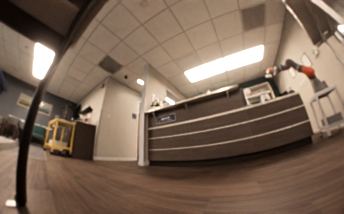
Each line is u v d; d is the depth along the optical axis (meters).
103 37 1.985
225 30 2.000
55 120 1.811
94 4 0.292
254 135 1.243
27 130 0.202
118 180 0.757
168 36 2.173
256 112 1.322
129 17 1.697
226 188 0.489
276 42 2.053
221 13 1.662
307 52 1.193
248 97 3.281
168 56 2.703
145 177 0.943
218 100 1.691
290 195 0.203
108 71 3.007
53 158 1.141
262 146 1.137
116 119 3.060
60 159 1.233
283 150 0.982
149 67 2.889
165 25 1.932
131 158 3.085
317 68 1.051
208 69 3.200
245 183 0.487
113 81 3.282
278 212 0.159
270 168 0.600
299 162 0.450
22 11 0.160
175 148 1.790
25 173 0.154
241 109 1.449
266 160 0.901
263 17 1.569
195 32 2.091
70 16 0.300
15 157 0.446
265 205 0.222
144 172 1.212
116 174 0.980
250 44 2.261
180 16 1.766
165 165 1.804
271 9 1.351
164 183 0.740
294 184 0.254
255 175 0.569
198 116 1.782
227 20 1.781
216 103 1.693
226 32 2.043
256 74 3.366
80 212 0.220
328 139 0.535
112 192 0.482
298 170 0.353
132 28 1.920
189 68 3.177
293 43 1.519
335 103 0.750
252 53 2.526
